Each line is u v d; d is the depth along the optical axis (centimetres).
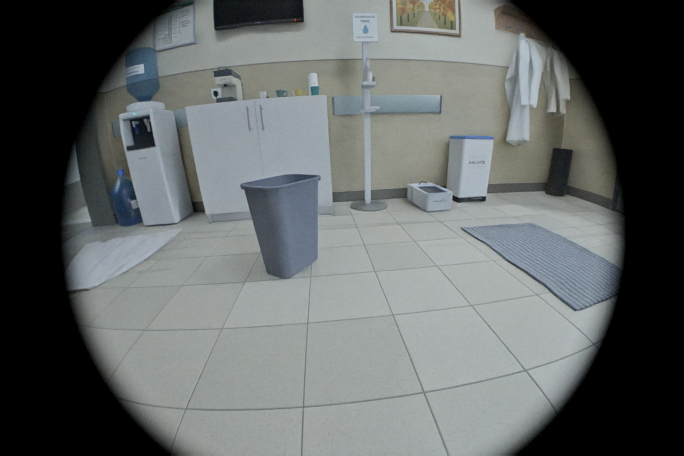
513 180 245.6
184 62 183.1
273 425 51.2
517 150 234.4
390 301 92.6
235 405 55.6
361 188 235.2
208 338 77.1
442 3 182.3
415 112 213.4
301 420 52.4
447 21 188.2
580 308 77.1
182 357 69.2
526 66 190.7
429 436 47.4
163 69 182.7
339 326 81.5
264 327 82.1
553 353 62.9
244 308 91.9
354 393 58.6
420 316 84.0
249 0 166.5
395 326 80.2
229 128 166.8
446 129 222.2
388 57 197.0
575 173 223.5
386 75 202.0
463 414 51.1
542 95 216.1
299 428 50.6
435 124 219.9
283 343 75.2
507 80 208.5
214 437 47.6
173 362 67.2
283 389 60.1
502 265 112.4
